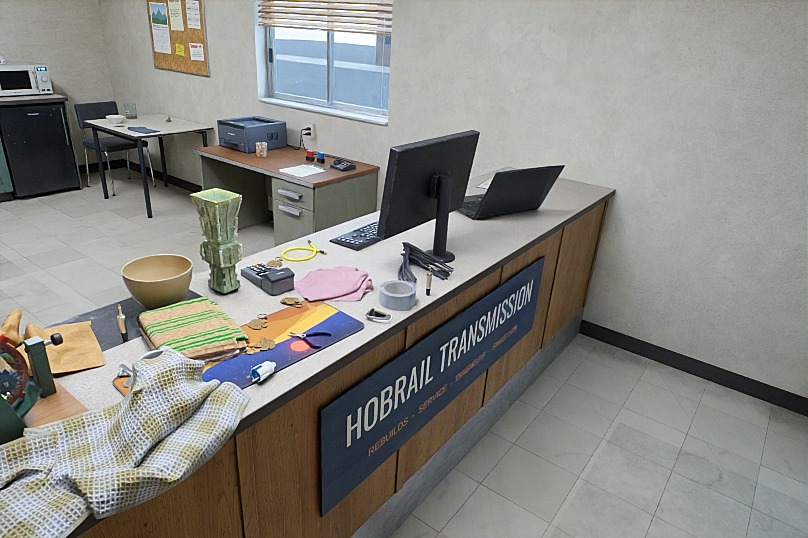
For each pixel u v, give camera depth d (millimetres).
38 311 3267
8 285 3544
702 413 2721
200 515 1154
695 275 2870
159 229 4594
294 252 1935
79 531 892
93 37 5668
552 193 2835
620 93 2827
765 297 2701
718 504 2190
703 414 2714
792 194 2508
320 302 1596
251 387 1220
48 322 3160
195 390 1124
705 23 2515
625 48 2749
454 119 3472
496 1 3079
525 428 2545
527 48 3052
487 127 3348
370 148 3970
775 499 2231
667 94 2696
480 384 2270
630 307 3137
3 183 4904
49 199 5139
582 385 2882
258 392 1205
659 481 2286
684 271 2897
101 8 5610
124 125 4852
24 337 1338
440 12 3309
